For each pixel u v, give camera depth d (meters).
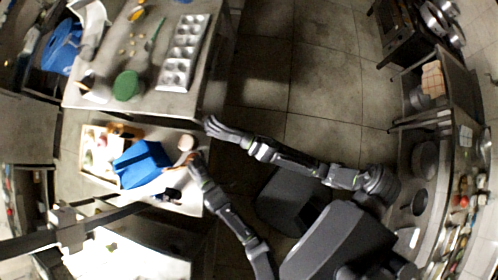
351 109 1.527
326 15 1.609
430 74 0.843
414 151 1.192
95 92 0.569
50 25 0.960
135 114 1.380
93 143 0.897
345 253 0.340
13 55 0.668
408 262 0.271
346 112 1.527
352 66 1.556
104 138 0.884
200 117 0.910
